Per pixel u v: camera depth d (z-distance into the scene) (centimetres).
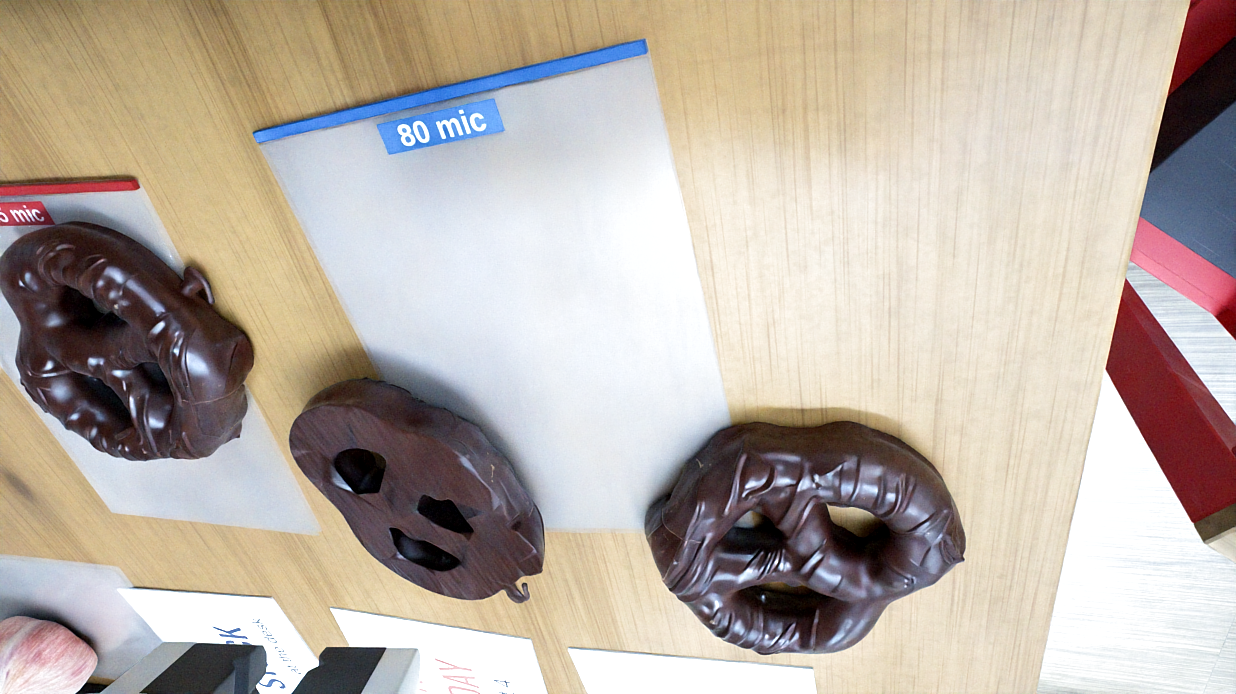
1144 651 144.4
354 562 29.9
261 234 21.0
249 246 21.4
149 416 24.5
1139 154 14.2
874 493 18.4
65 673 38.5
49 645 38.2
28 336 23.5
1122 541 130.5
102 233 21.6
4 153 21.6
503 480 21.7
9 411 29.7
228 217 20.9
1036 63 13.8
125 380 24.1
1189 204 73.6
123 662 42.0
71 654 39.0
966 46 13.9
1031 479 19.2
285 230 20.7
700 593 22.0
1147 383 49.4
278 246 21.1
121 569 35.4
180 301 21.9
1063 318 16.5
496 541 22.7
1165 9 12.9
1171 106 75.7
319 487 24.5
